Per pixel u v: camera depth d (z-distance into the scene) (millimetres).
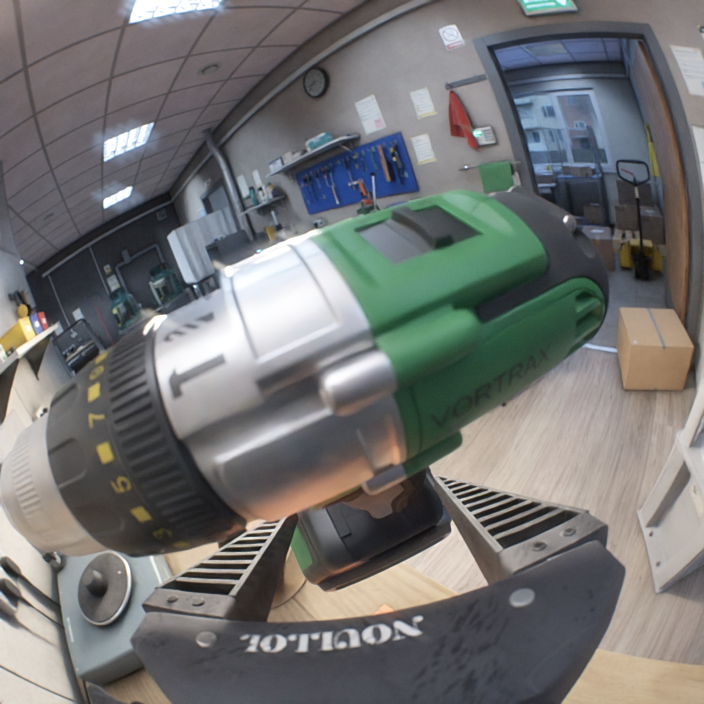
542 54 2540
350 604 336
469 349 55
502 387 68
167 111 2197
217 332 56
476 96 1485
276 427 54
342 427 56
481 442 1621
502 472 1409
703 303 1055
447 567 1092
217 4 904
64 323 4875
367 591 349
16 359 571
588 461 1237
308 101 2340
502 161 1663
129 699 150
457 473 1506
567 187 4054
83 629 223
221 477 52
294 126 2634
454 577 1041
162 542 53
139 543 51
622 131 2800
